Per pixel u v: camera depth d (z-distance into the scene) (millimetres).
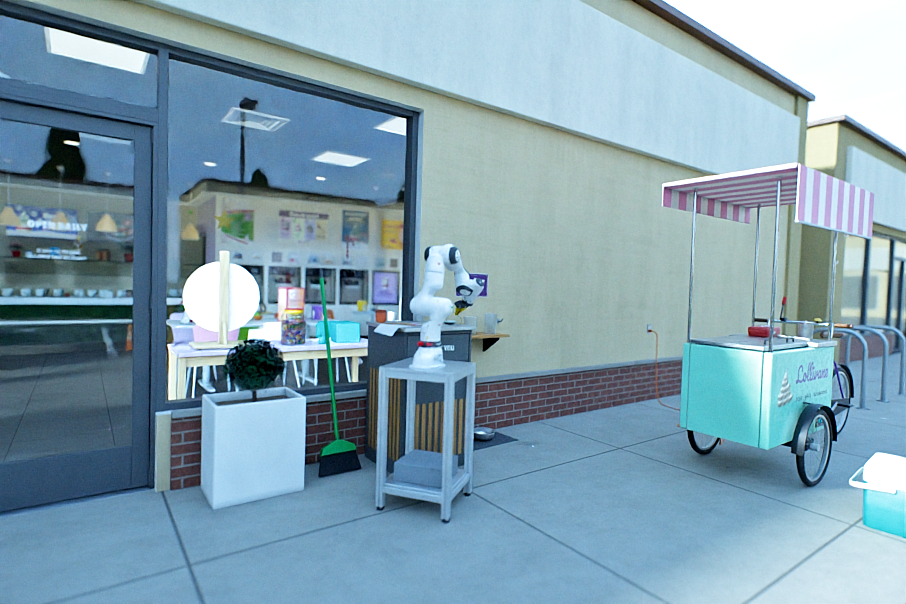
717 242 6674
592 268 5206
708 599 2102
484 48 4139
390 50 3639
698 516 2871
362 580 2155
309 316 9922
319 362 7824
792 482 3440
